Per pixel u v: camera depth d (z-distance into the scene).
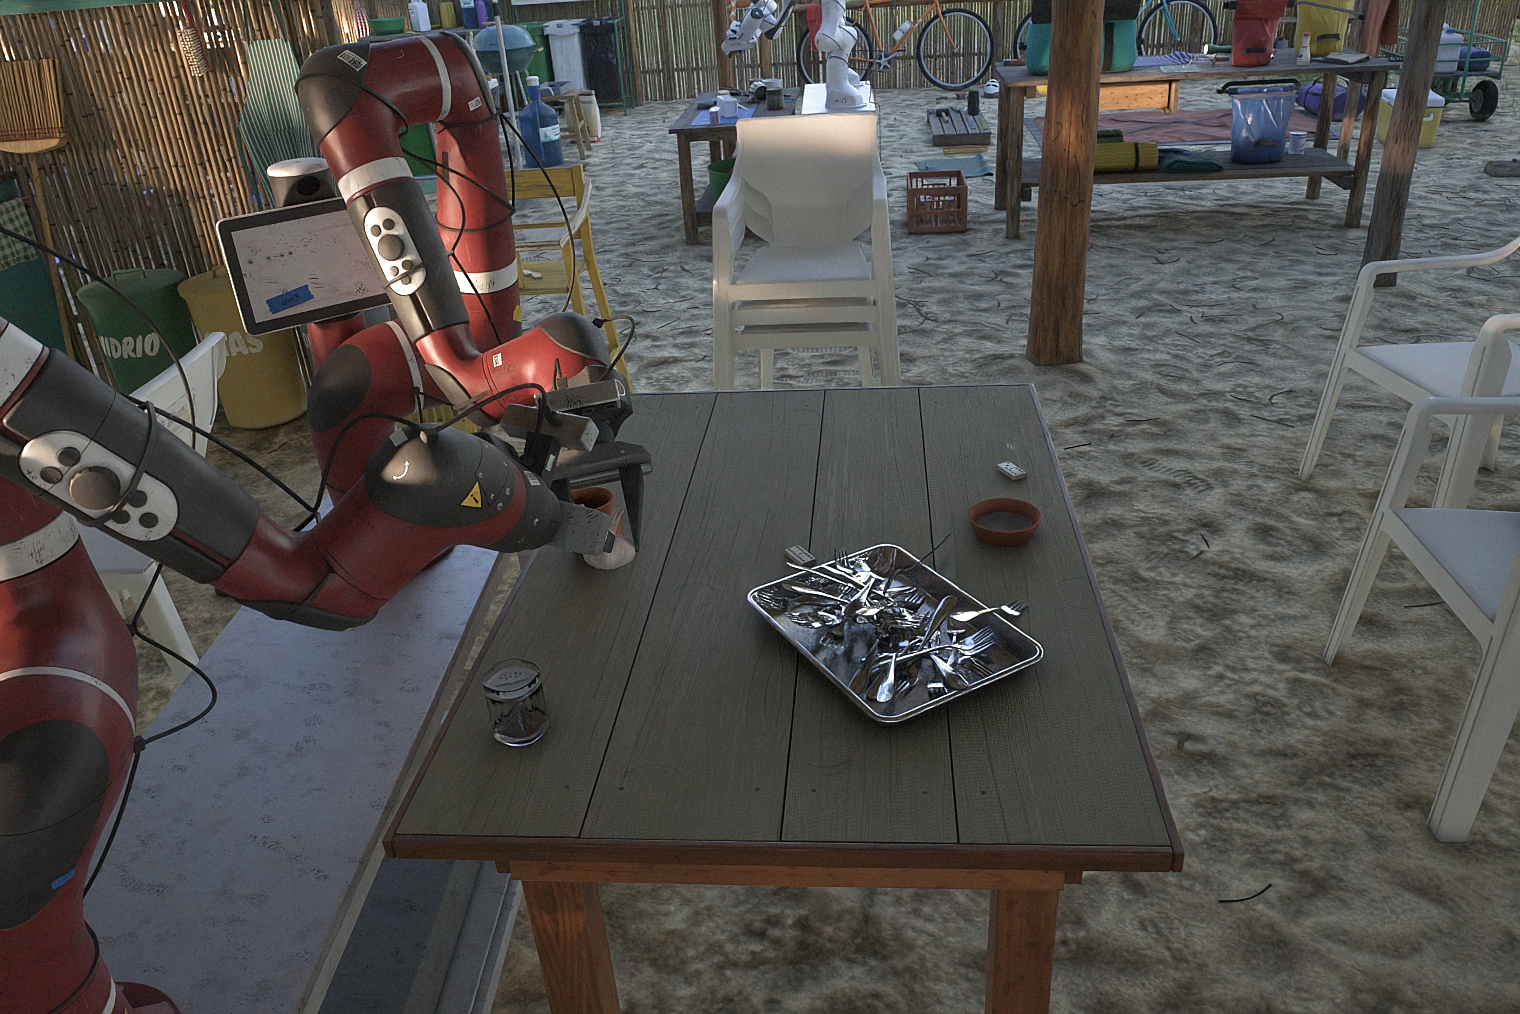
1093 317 4.675
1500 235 5.338
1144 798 1.156
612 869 1.264
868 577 1.499
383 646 1.591
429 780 1.248
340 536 0.898
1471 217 5.636
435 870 1.720
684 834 1.152
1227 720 2.400
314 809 1.302
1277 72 5.268
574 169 3.706
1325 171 5.522
